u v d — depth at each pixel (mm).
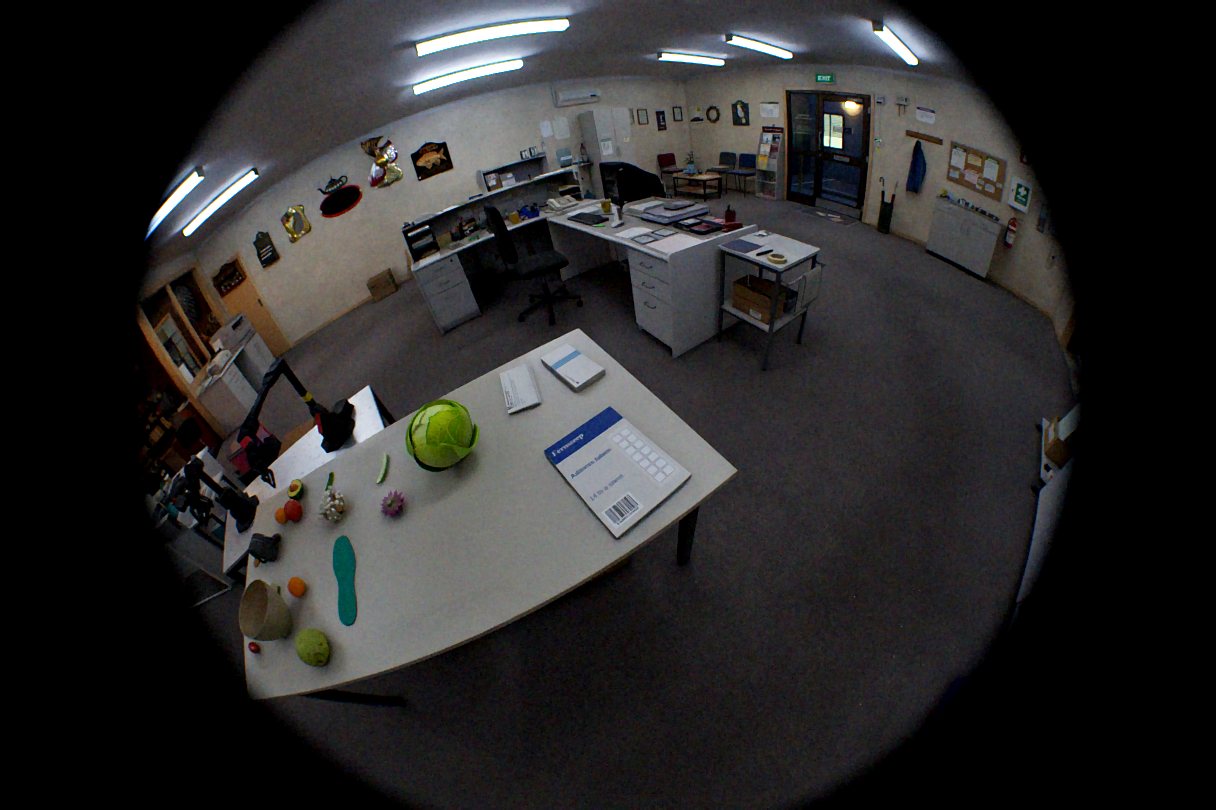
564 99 4402
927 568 825
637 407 896
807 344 2047
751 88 4211
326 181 3282
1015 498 776
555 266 2532
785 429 1584
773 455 1487
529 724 754
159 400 1455
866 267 2803
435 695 824
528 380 1042
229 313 3074
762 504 1313
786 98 3818
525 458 824
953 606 641
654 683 848
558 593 555
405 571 605
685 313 1982
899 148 2751
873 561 961
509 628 1069
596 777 576
